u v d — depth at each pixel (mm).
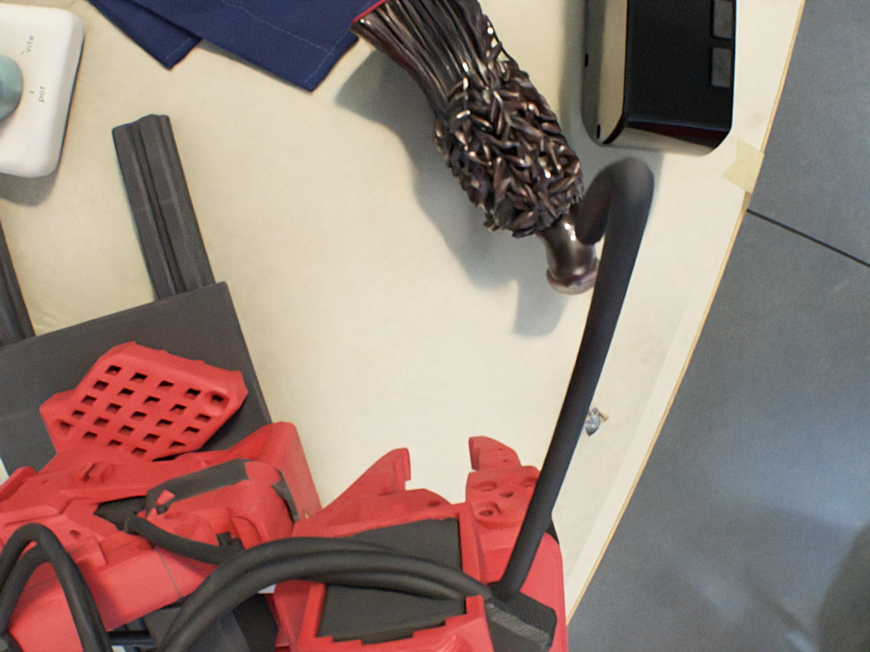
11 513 208
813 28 971
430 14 230
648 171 61
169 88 269
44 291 287
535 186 238
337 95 274
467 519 128
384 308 295
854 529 1199
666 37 213
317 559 108
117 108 270
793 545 1196
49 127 251
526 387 306
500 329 299
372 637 102
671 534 1172
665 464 1137
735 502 1163
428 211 286
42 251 283
